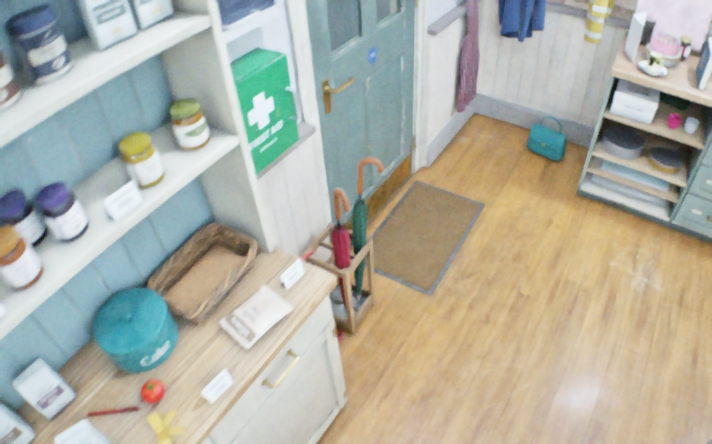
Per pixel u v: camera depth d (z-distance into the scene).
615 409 1.826
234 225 1.421
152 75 1.095
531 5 2.639
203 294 1.286
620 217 2.669
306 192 1.978
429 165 3.105
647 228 2.588
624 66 2.202
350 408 1.938
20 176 0.885
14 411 1.020
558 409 1.860
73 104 0.940
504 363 2.046
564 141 2.984
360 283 2.175
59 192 0.828
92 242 0.871
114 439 0.982
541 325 2.176
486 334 2.165
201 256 1.394
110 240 0.890
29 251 0.777
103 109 1.011
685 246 2.462
